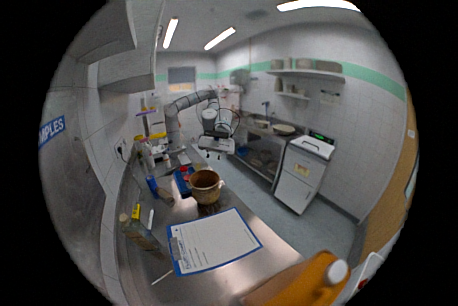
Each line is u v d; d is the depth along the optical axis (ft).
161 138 4.354
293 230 3.658
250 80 7.377
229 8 2.776
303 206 3.822
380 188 1.726
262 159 7.108
